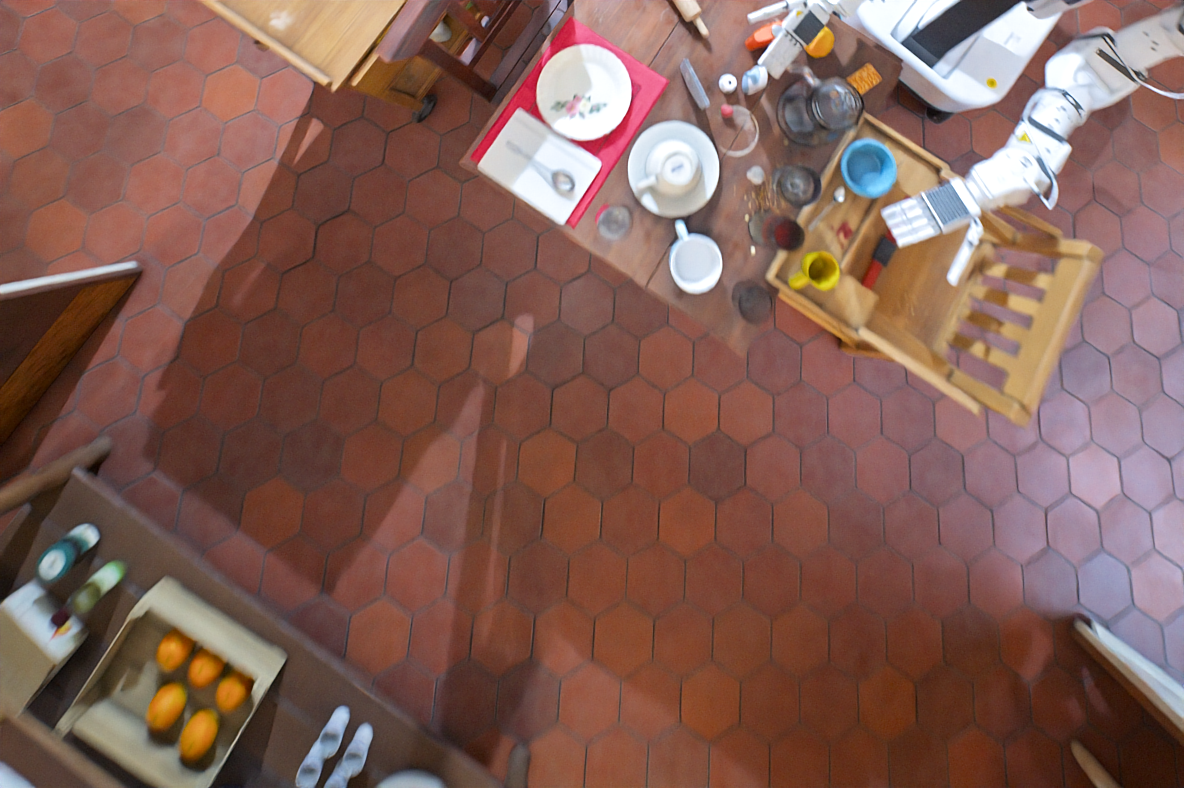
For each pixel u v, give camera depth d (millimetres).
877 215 1683
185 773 1625
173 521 1906
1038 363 1241
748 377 2108
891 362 2148
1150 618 2040
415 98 2001
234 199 2110
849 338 1995
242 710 1694
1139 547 2080
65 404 1951
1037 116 1437
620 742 1869
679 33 1571
